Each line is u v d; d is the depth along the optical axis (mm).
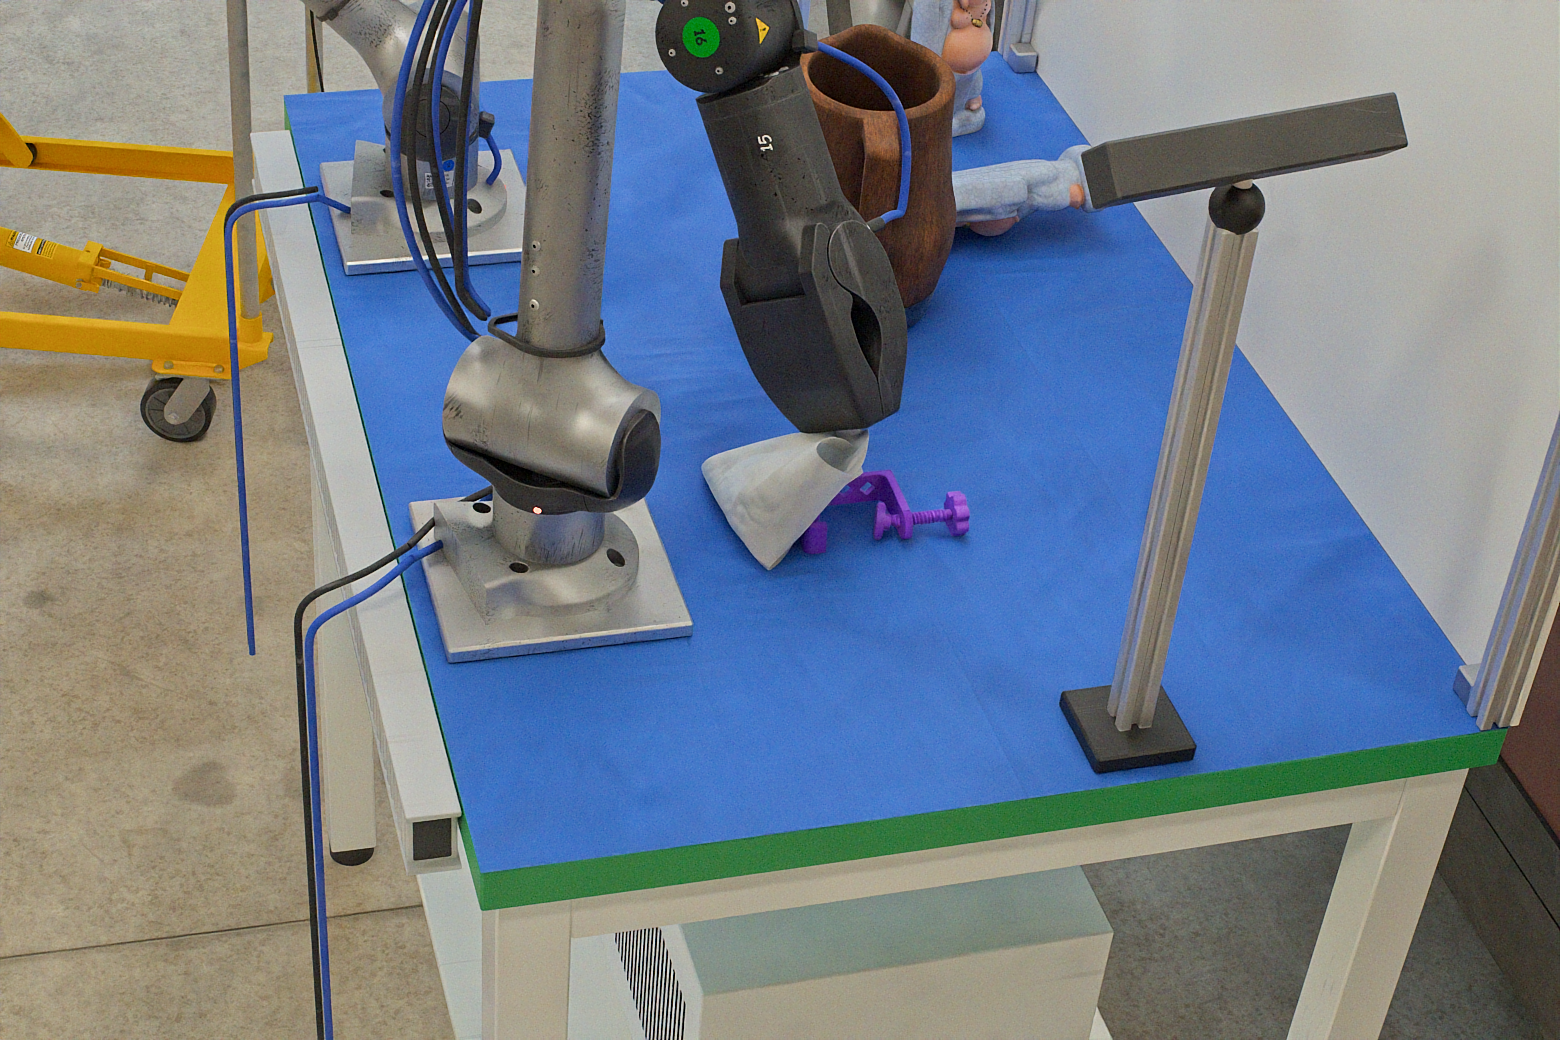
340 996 2288
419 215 1394
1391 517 1607
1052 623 1536
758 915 1775
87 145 3151
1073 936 1782
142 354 2858
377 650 1472
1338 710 1493
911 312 1764
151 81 3596
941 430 1686
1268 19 1695
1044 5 2070
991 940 1773
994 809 1411
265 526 2817
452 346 1718
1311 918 2464
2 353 3038
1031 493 1638
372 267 1777
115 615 2677
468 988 2002
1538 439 1432
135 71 3616
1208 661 1519
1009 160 1981
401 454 1618
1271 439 1708
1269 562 1601
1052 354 1769
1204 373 1301
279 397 3011
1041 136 2016
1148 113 1898
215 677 2613
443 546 1521
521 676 1460
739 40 1478
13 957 2290
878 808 1397
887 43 1741
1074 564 1583
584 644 1480
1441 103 1494
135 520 2806
